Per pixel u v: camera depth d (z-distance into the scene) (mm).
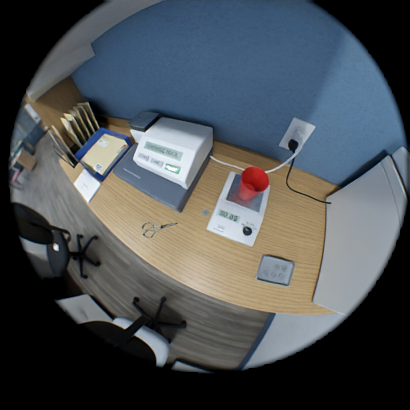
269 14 102
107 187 433
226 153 484
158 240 334
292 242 313
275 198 400
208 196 413
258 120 325
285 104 249
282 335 351
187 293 817
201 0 109
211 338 538
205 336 553
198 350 447
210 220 343
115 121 644
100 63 302
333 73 130
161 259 302
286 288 236
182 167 326
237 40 172
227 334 560
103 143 563
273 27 122
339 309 91
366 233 142
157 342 296
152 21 161
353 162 239
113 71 333
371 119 131
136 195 415
